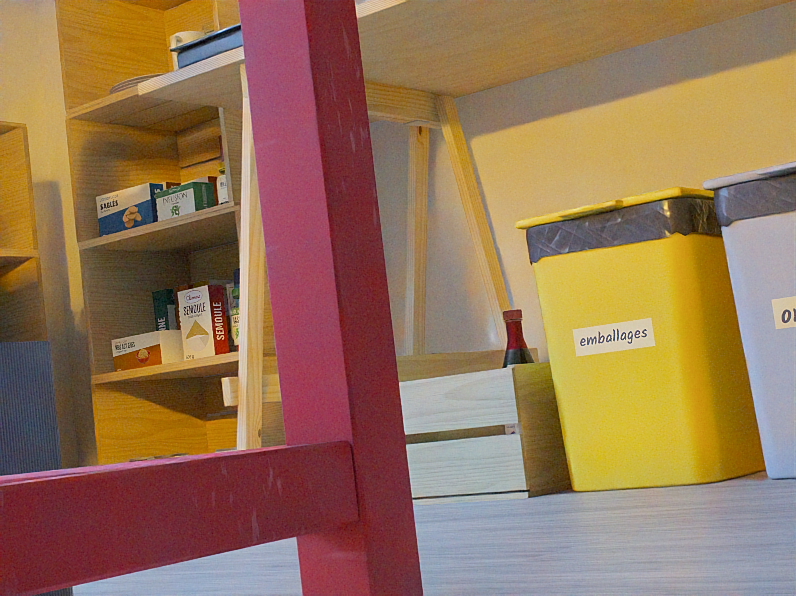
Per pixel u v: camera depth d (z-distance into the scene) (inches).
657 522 57.15
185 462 17.26
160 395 124.71
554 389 84.17
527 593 40.47
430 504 84.65
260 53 21.22
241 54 92.29
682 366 75.49
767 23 95.92
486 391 81.93
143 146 127.62
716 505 61.78
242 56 92.24
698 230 76.33
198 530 17.21
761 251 72.38
